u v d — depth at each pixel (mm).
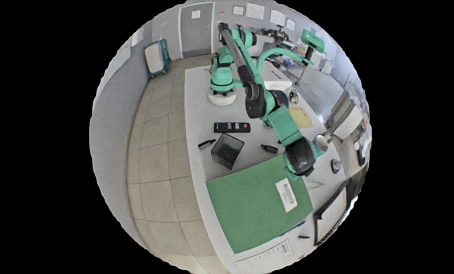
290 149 132
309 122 519
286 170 214
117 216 295
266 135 456
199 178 350
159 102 1581
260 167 343
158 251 432
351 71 1960
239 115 503
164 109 1498
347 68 2293
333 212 243
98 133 455
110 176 569
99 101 402
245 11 1605
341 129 1219
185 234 714
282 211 271
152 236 582
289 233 246
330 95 2330
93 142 313
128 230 308
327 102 2036
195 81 639
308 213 258
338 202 266
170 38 1896
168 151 1163
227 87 462
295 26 1962
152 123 1352
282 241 230
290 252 182
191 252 586
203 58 2597
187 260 485
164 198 887
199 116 487
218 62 366
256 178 325
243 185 312
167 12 792
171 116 1431
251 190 306
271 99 157
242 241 221
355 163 1150
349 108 919
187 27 1791
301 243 202
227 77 429
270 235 229
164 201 870
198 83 627
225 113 504
